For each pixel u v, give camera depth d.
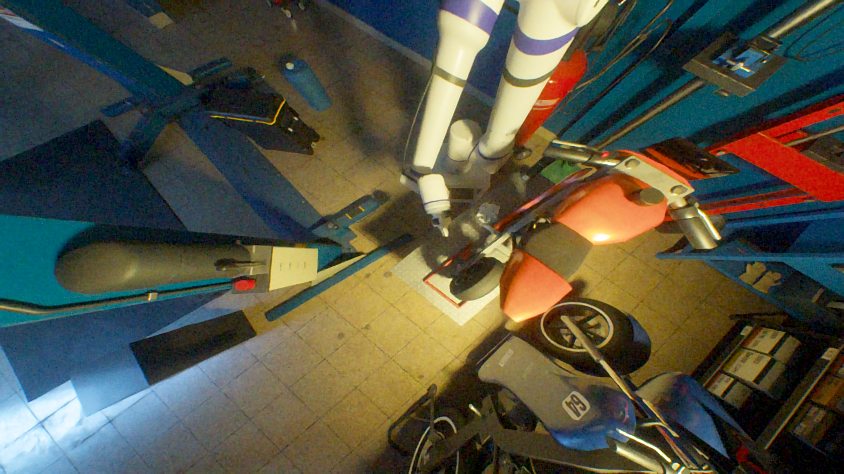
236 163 1.522
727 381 1.095
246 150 1.557
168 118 1.606
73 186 1.521
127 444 1.173
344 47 1.816
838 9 0.588
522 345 1.007
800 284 1.135
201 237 0.557
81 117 1.659
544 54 0.290
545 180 0.886
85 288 0.316
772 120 0.747
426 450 0.946
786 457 0.847
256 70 1.761
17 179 1.534
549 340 1.034
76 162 1.564
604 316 0.935
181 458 1.158
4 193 1.509
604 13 0.715
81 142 1.603
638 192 0.324
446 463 0.825
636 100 1.055
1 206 1.487
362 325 1.311
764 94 0.792
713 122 0.946
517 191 0.875
